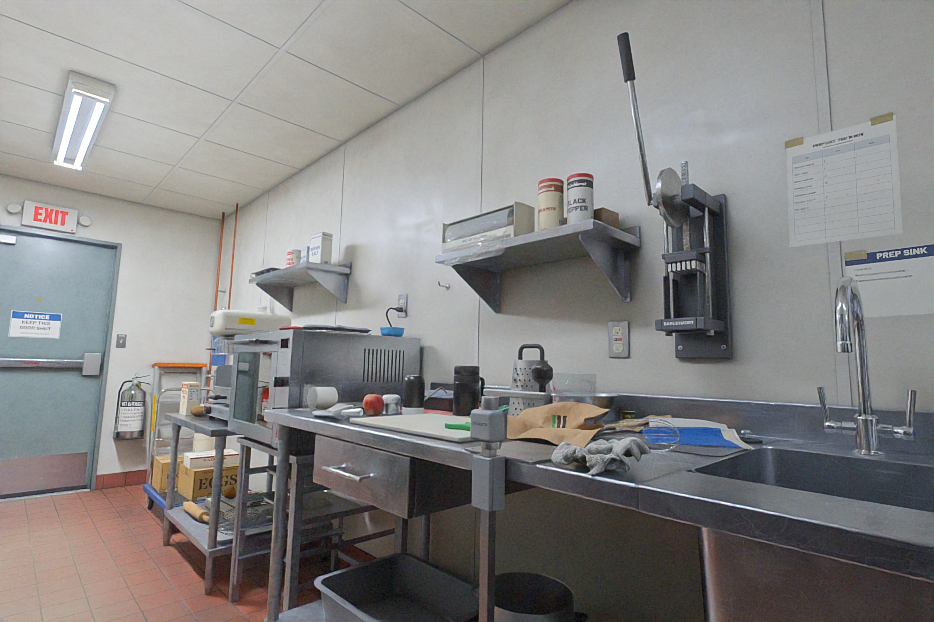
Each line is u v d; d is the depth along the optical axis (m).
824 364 1.158
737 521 0.591
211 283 4.657
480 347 2.000
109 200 4.144
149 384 4.153
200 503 2.944
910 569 0.477
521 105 1.968
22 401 3.726
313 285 3.169
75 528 3.035
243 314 2.928
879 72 1.137
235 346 2.258
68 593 2.193
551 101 1.856
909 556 0.479
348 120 2.763
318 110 2.661
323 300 3.047
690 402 1.356
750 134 1.329
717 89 1.405
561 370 1.700
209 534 2.234
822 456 1.002
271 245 3.764
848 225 1.149
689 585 1.327
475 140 2.152
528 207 1.616
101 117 2.690
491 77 2.117
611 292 1.589
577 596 1.568
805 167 1.224
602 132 1.675
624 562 1.466
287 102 2.586
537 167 1.874
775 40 1.307
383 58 2.198
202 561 2.576
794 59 1.269
